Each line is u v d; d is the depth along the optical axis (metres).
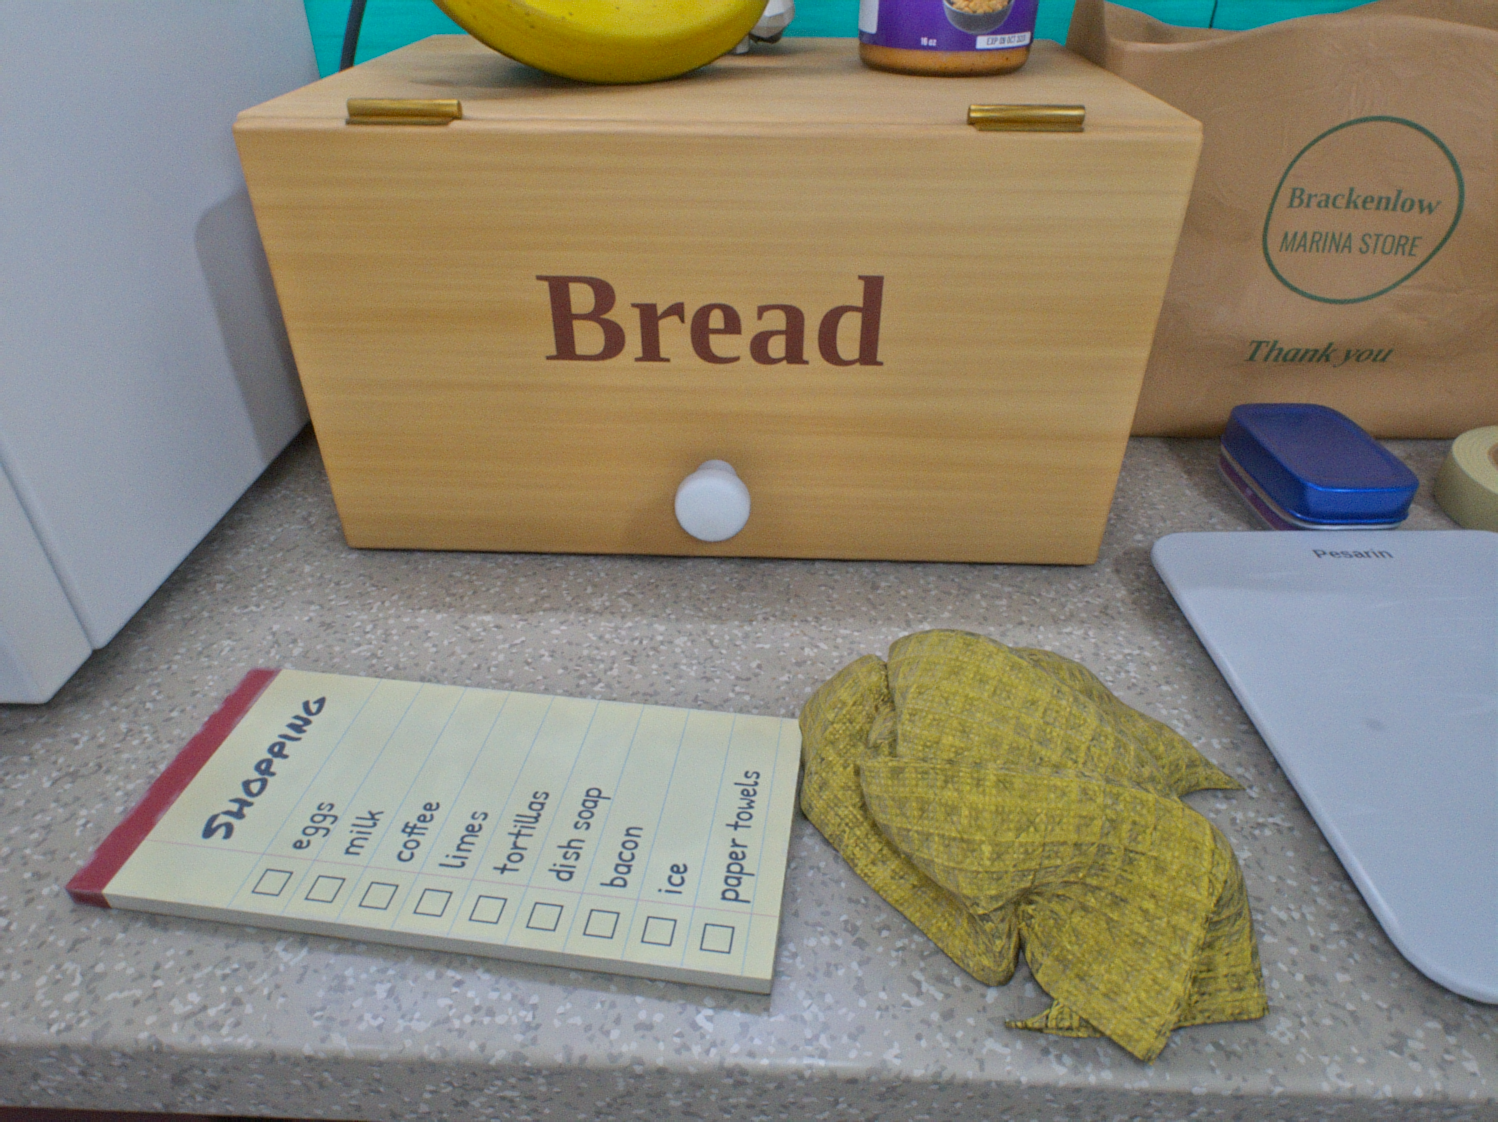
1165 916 0.249
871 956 0.276
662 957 0.265
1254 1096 0.248
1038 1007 0.264
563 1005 0.264
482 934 0.272
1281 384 0.518
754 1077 0.252
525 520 0.428
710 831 0.301
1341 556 0.412
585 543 0.433
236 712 0.346
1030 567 0.436
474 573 0.431
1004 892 0.255
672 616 0.406
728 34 0.403
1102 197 0.341
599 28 0.373
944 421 0.393
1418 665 0.354
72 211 0.343
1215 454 0.525
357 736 0.336
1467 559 0.410
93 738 0.346
